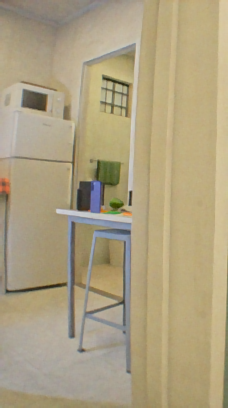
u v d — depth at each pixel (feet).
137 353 1.537
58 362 5.067
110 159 13.495
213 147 1.376
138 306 1.552
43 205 9.100
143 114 1.628
